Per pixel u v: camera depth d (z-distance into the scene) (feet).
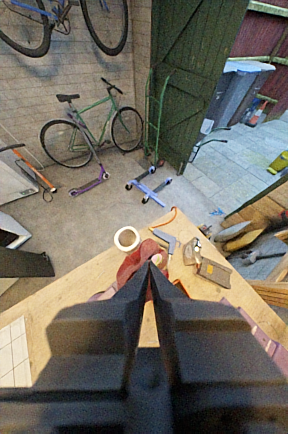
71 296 1.257
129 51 5.016
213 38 3.061
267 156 8.184
